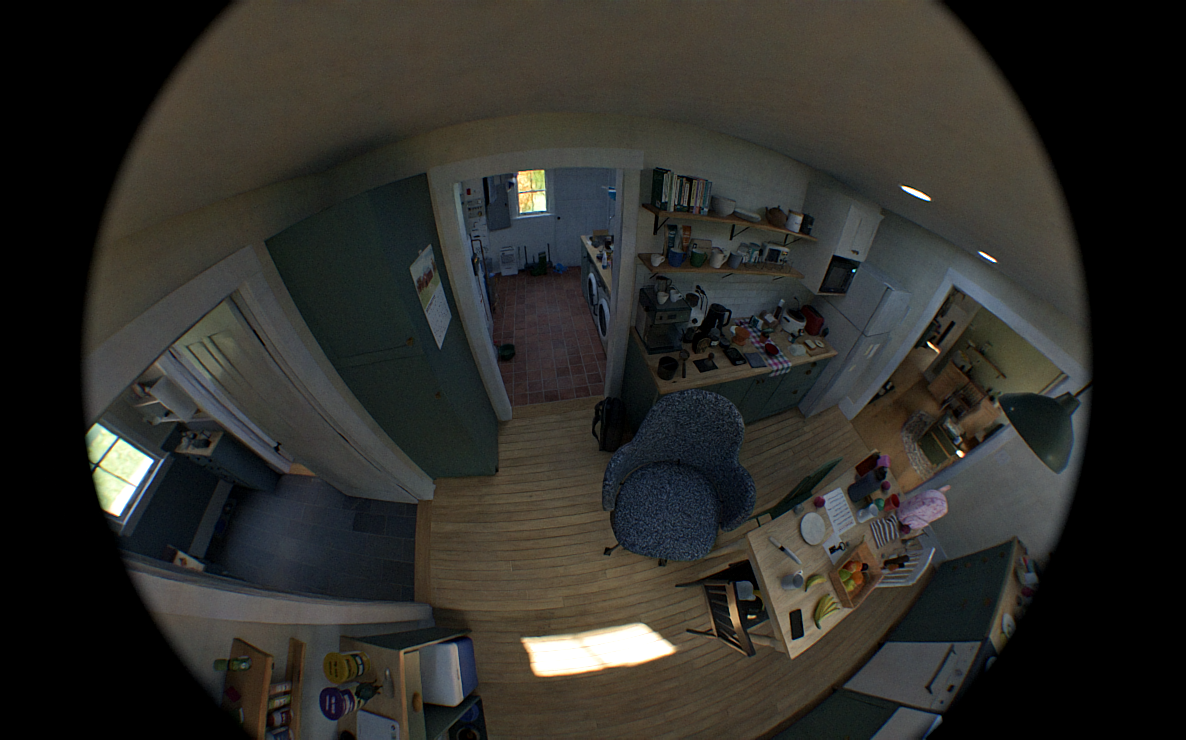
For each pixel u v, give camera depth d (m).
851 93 0.168
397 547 1.448
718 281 1.807
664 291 1.607
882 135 0.234
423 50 0.183
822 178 1.234
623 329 1.955
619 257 1.582
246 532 0.996
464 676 0.738
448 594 1.263
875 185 0.719
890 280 1.355
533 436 2.327
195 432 0.852
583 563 1.539
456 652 0.812
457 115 0.689
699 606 1.232
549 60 0.319
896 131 0.185
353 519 1.519
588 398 2.640
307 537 1.249
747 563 1.102
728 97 0.437
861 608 0.831
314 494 1.571
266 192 0.445
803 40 0.113
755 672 0.767
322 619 0.408
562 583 1.424
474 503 1.836
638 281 1.713
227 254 0.341
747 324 2.026
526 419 2.457
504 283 4.381
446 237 1.260
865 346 1.588
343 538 1.366
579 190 3.844
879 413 2.242
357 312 0.843
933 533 0.871
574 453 2.213
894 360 1.595
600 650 1.053
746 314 2.086
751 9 0.098
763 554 0.919
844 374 1.830
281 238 0.515
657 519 1.018
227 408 1.021
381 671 0.391
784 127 0.540
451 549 1.530
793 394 2.139
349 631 0.496
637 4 0.135
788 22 0.095
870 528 0.830
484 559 1.511
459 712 0.523
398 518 1.631
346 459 1.212
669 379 1.573
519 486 1.977
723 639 0.754
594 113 0.964
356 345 0.941
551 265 4.723
